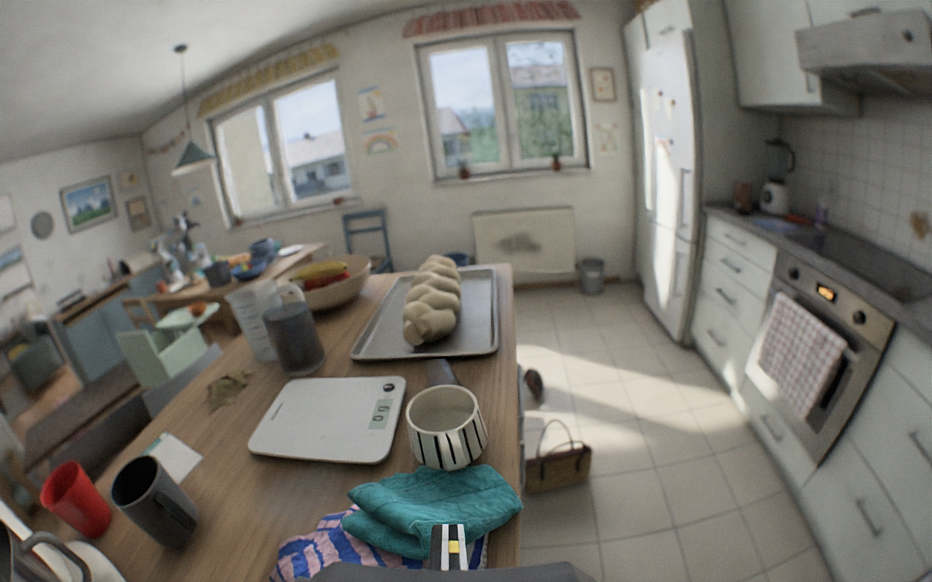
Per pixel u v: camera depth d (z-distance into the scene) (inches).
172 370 44.36
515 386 18.53
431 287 25.56
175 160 108.05
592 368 70.51
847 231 31.83
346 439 15.08
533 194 100.93
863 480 13.75
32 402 60.18
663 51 52.81
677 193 63.33
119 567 6.09
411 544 8.09
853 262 22.16
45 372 70.37
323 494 12.58
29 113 29.34
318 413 17.03
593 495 41.90
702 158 52.91
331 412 17.06
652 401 57.06
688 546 29.04
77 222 74.58
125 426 51.52
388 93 92.64
